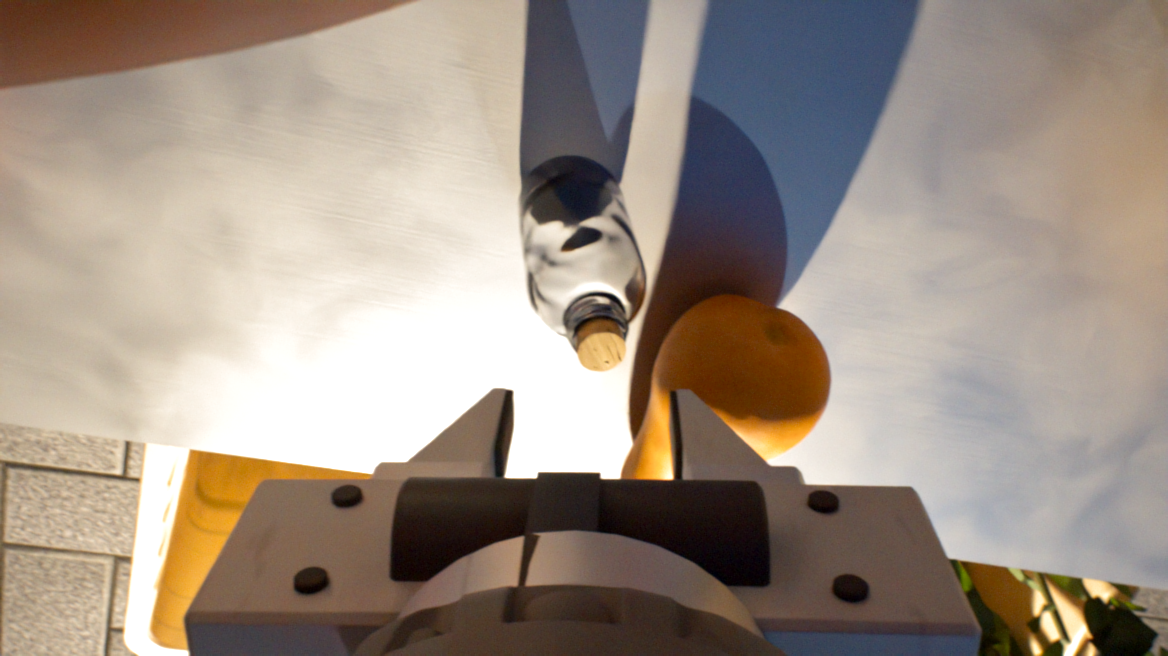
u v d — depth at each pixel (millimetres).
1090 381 499
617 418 484
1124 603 835
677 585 177
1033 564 562
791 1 388
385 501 227
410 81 390
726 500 205
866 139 421
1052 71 413
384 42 382
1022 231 451
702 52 395
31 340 433
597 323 339
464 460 258
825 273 453
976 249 453
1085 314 477
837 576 200
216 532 833
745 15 389
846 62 403
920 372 486
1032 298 470
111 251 415
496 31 384
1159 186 446
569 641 136
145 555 701
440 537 202
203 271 424
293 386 457
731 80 402
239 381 453
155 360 444
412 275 434
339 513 223
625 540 183
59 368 441
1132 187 445
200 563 807
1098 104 423
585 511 194
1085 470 529
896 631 191
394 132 400
